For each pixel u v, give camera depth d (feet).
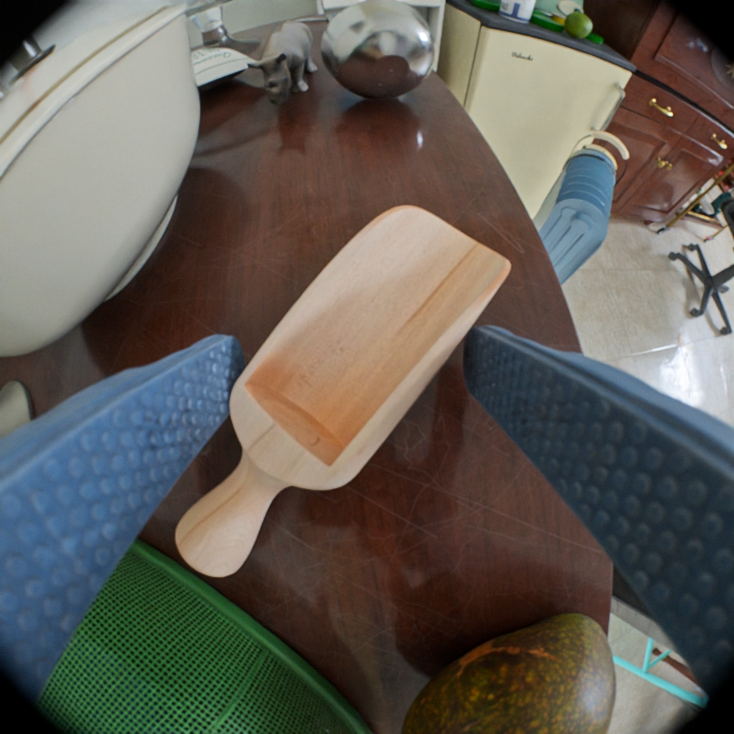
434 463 0.383
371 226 0.322
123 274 0.368
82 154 0.171
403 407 0.279
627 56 1.112
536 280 0.444
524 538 0.351
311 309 0.338
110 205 0.250
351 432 0.370
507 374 0.245
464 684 0.195
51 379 0.433
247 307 0.446
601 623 0.298
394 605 0.336
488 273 0.354
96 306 0.350
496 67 1.451
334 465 0.264
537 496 0.365
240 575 0.349
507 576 0.338
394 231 0.364
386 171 0.509
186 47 0.243
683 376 3.139
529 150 2.298
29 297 0.204
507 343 0.243
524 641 0.233
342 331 0.387
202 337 0.437
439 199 0.488
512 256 0.455
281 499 0.377
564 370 0.168
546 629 0.245
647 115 1.634
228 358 0.296
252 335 0.434
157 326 0.446
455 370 0.412
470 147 0.529
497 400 0.261
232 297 0.451
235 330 0.437
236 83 0.670
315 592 0.343
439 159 0.517
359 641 0.322
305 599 0.340
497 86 1.628
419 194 0.491
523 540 0.350
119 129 0.198
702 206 3.102
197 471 0.387
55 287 0.234
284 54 0.429
